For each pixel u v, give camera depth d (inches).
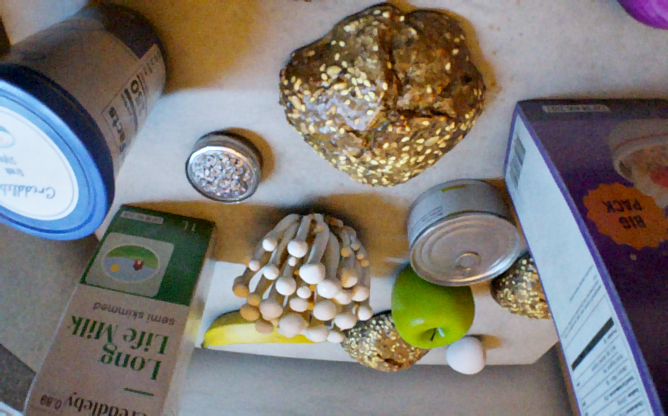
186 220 12.51
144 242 11.50
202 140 10.08
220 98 9.47
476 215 10.15
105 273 10.45
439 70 7.64
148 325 9.78
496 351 19.74
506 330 17.97
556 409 20.11
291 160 10.89
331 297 10.38
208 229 12.55
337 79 7.90
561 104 8.89
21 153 5.32
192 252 11.73
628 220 6.13
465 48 7.89
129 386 8.56
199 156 9.99
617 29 7.58
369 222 12.64
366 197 11.84
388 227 12.78
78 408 7.83
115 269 10.62
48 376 8.09
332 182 11.45
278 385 20.26
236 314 16.65
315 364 21.34
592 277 5.92
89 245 14.82
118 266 10.71
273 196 11.92
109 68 6.22
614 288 5.28
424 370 21.57
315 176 11.30
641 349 4.55
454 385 21.01
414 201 11.90
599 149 7.53
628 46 7.84
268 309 10.27
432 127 8.10
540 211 8.12
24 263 10.82
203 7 7.75
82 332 9.10
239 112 9.77
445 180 11.25
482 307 16.37
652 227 5.93
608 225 6.13
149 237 11.67
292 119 8.96
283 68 8.44
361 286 11.12
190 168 10.27
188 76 9.00
